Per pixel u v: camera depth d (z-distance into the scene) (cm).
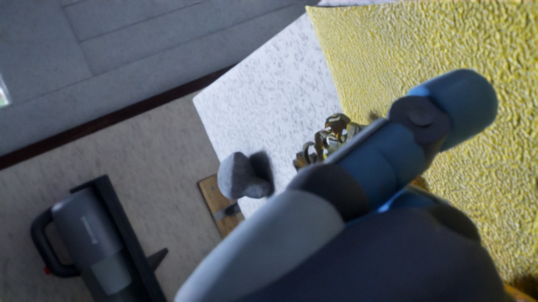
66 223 84.9
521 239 15.7
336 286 7.3
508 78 13.6
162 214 101.9
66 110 113.5
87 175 96.8
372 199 9.7
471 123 11.0
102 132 98.2
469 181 16.7
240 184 36.1
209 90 39.0
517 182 14.9
